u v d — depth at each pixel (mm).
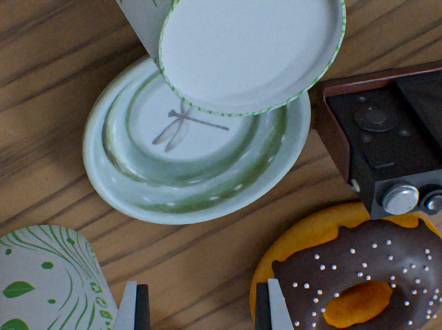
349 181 418
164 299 495
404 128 411
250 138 426
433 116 409
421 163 394
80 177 427
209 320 516
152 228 459
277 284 168
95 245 456
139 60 369
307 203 478
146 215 420
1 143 403
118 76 371
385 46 426
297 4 268
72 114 403
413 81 426
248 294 511
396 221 464
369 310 503
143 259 471
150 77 389
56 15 371
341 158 413
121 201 412
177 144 418
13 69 381
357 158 400
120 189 413
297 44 277
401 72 431
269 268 470
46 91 392
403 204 390
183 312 506
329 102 424
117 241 459
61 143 412
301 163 458
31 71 384
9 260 421
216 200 433
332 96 427
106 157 404
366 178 394
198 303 504
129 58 393
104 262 465
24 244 427
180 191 431
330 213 466
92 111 377
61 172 422
